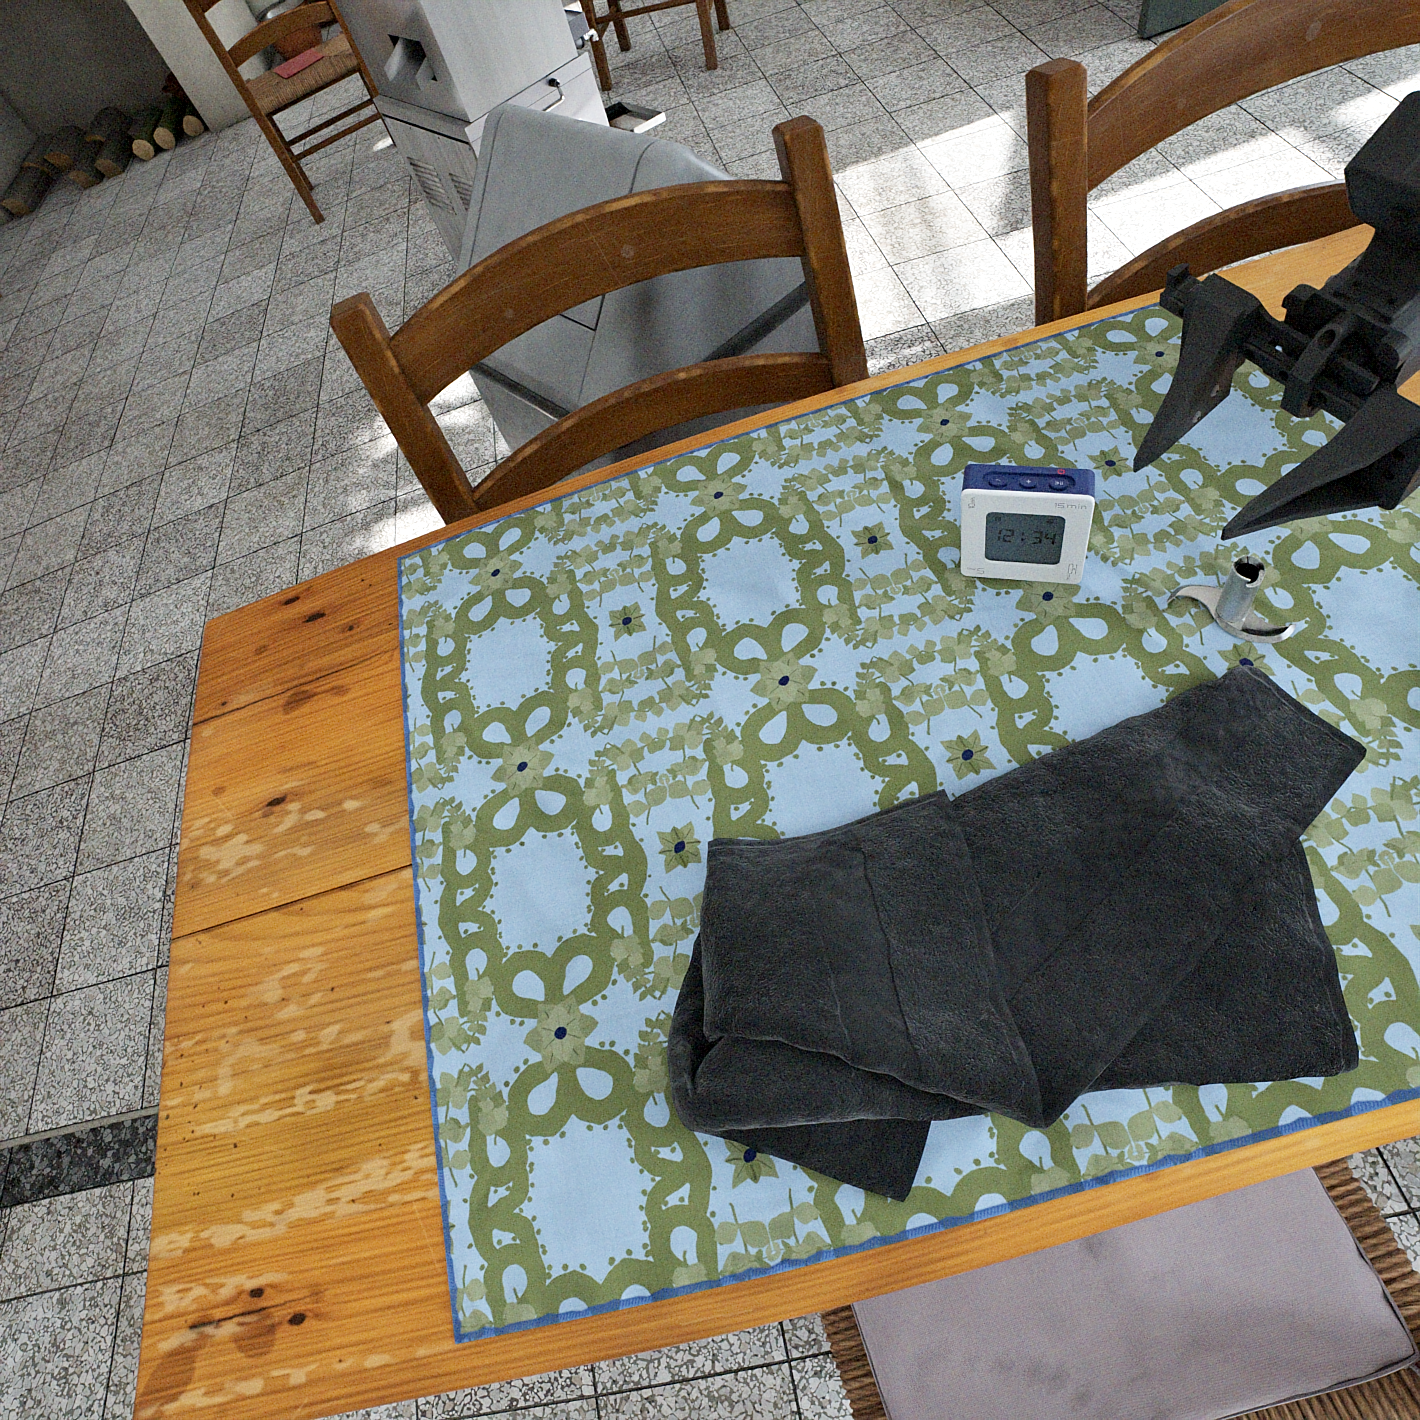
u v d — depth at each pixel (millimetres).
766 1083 393
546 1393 1045
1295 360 371
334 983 522
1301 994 383
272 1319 431
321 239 2838
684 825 517
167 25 3423
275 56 4136
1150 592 516
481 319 733
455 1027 489
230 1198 469
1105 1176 376
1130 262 767
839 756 515
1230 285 375
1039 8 2483
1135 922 412
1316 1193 566
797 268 986
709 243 728
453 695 609
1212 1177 365
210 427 2389
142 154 3791
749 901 446
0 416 2832
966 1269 373
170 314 2865
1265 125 1944
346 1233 445
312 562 1955
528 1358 396
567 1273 411
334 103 3539
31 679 2033
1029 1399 545
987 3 2580
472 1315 410
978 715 505
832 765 513
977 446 606
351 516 2001
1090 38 2327
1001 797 454
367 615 672
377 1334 416
